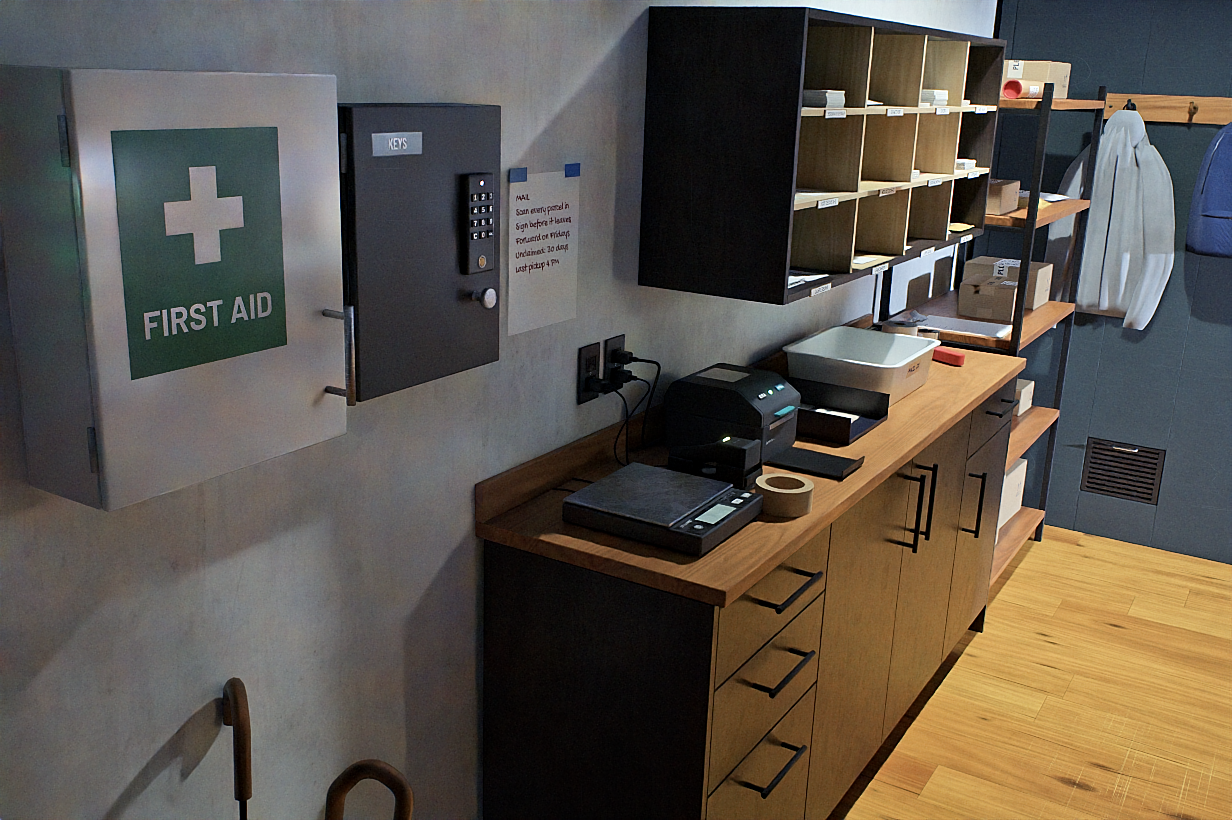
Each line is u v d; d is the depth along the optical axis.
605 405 2.395
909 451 2.568
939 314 3.925
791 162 2.182
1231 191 3.917
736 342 2.888
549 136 2.065
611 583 1.939
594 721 2.025
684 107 2.273
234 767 1.559
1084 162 4.194
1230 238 3.918
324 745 1.835
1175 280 4.208
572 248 2.182
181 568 1.531
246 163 1.324
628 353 2.359
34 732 1.386
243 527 1.611
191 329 1.299
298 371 1.449
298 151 1.387
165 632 1.527
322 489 1.731
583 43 2.104
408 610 1.957
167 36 1.375
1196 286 4.176
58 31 1.260
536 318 2.121
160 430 1.288
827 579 2.295
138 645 1.494
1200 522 4.342
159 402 1.280
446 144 1.680
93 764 1.466
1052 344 4.484
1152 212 4.105
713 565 1.917
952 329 3.673
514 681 2.105
